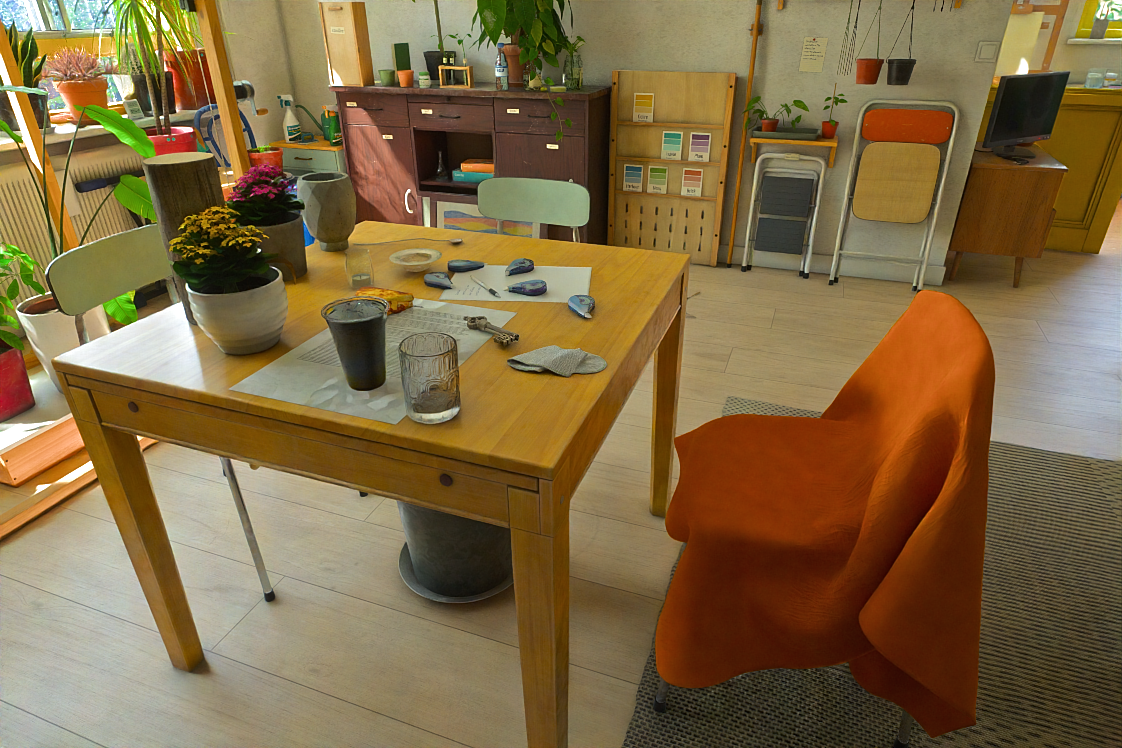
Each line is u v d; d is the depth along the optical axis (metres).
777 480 1.285
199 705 1.408
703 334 2.989
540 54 3.682
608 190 3.883
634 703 1.405
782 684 1.435
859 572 1.061
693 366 2.723
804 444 1.387
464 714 1.386
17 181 2.795
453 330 1.230
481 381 1.063
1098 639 1.531
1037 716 1.366
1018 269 3.421
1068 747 1.308
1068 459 2.137
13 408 2.143
